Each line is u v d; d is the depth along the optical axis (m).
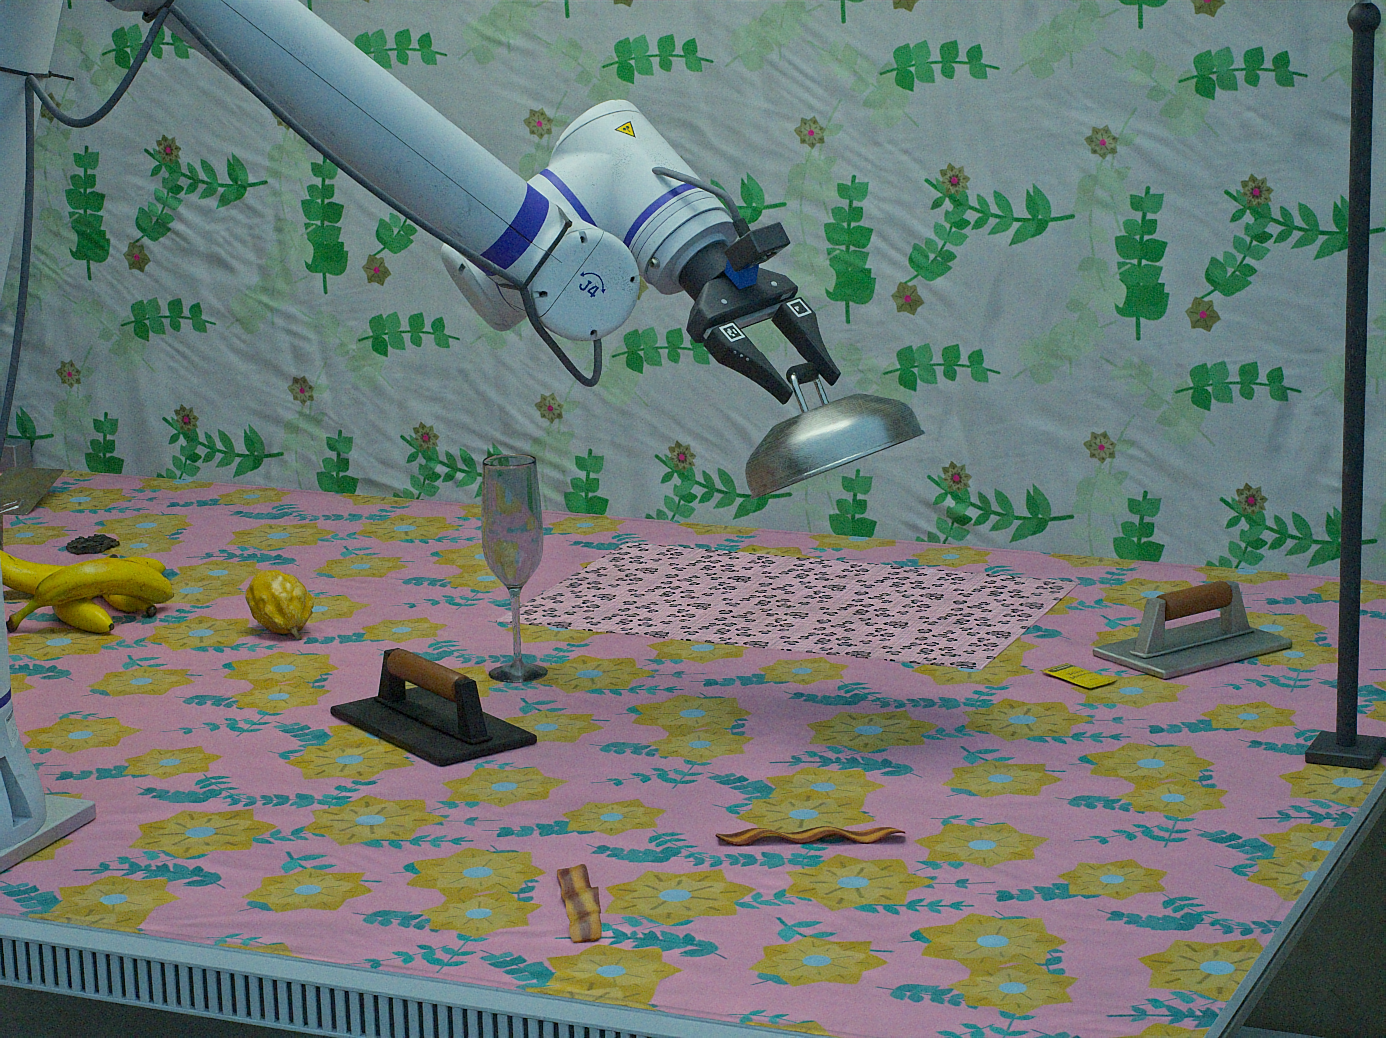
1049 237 3.502
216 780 2.922
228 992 2.511
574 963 2.487
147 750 3.009
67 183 3.987
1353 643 2.869
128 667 3.264
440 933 2.554
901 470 3.636
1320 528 3.460
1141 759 2.911
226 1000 2.514
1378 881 3.601
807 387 3.658
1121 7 3.410
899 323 3.595
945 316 3.571
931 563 3.560
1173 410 3.493
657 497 3.767
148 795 2.888
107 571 3.378
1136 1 3.403
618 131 3.013
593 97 3.677
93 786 2.915
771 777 2.890
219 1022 3.663
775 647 3.267
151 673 3.242
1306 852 2.675
